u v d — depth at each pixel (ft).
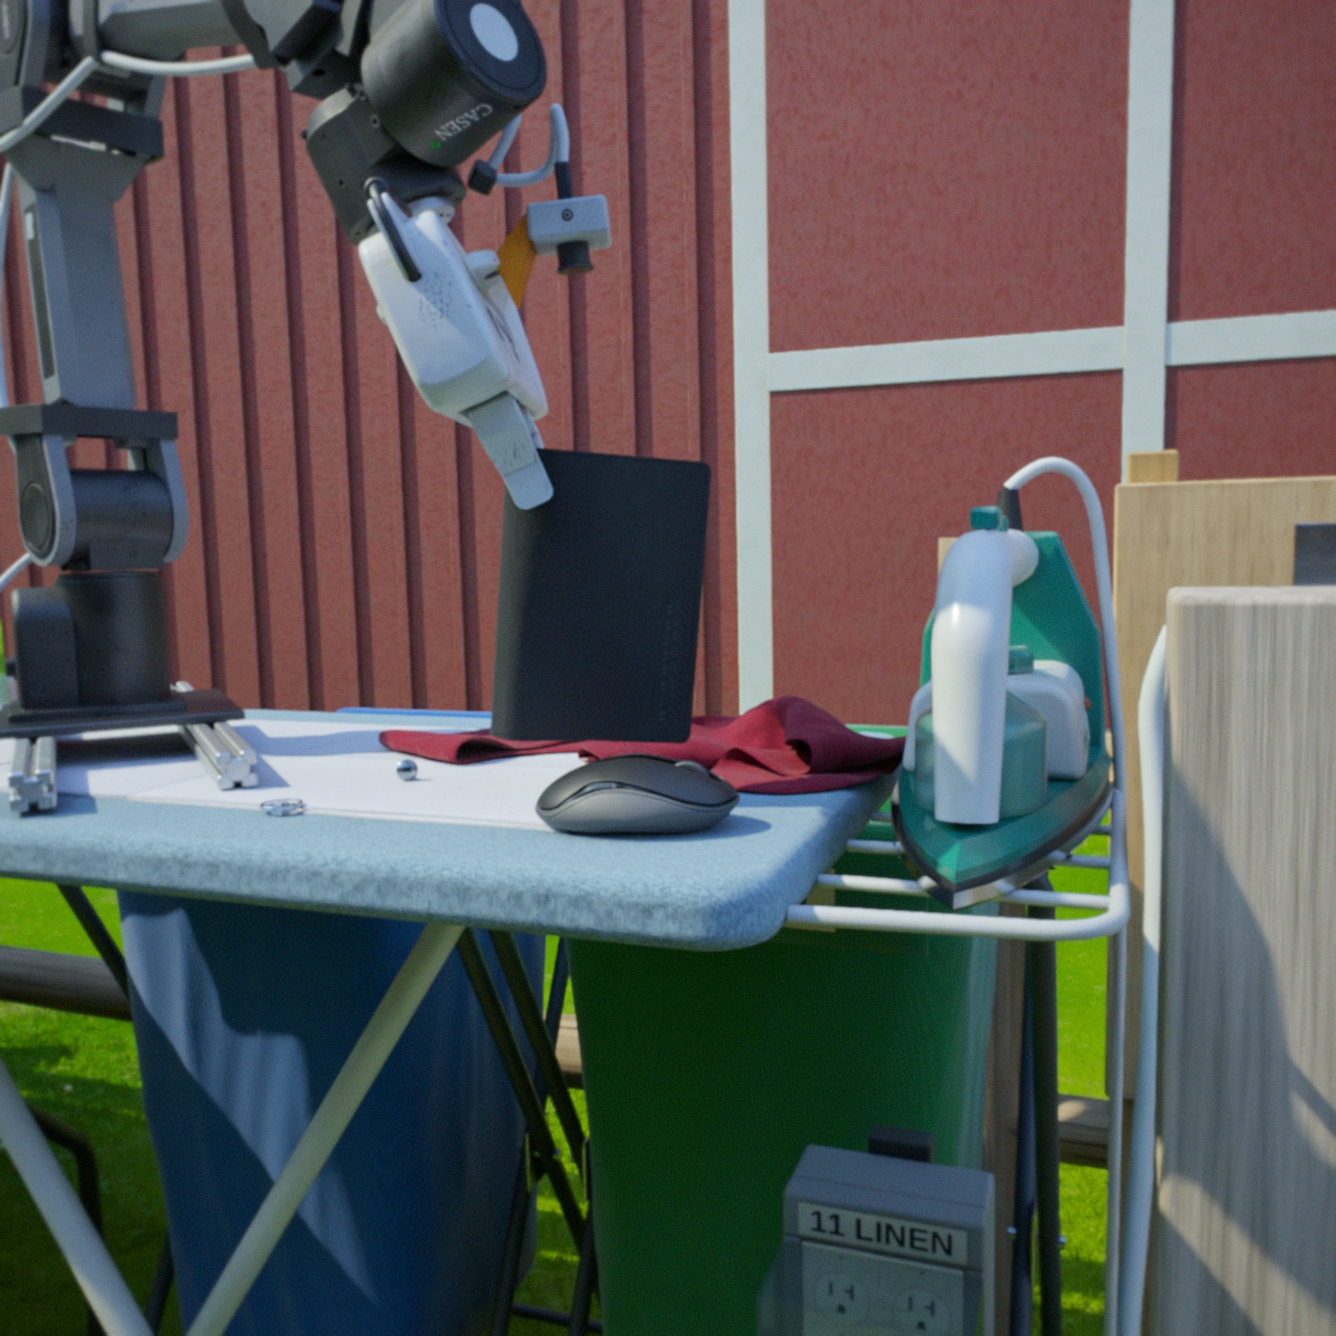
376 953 3.426
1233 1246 1.743
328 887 1.688
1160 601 3.671
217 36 2.065
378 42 1.628
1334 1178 1.685
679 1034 3.097
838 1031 2.941
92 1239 2.643
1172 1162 1.760
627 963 3.116
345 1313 3.658
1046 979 2.779
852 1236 2.315
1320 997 1.666
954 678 1.633
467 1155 3.871
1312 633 1.620
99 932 3.974
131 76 2.355
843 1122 2.979
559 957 4.165
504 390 1.736
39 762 2.019
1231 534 3.583
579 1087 5.092
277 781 2.162
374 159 1.700
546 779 2.129
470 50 1.563
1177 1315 1.781
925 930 1.536
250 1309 3.781
